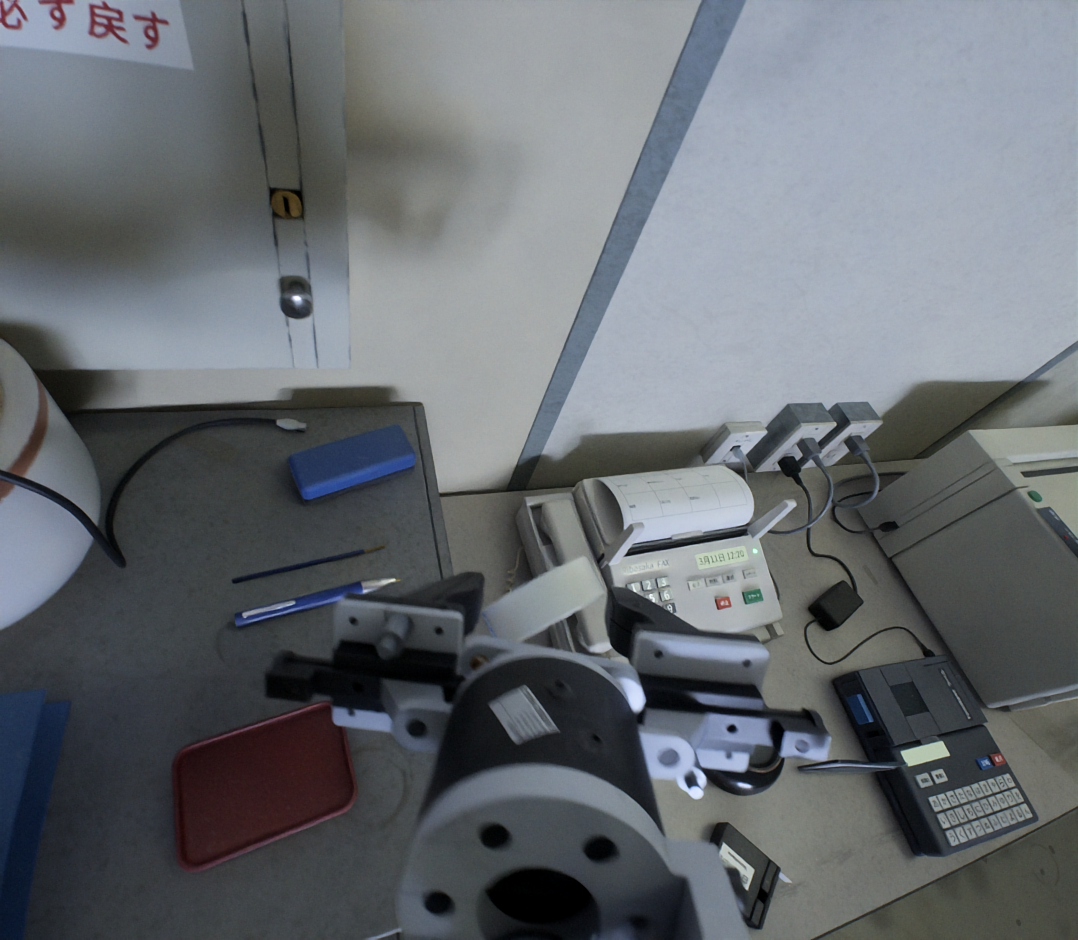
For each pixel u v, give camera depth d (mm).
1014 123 465
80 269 315
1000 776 661
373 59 320
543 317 530
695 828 589
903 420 931
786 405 788
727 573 707
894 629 817
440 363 550
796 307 607
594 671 144
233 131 275
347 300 379
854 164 463
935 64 404
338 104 277
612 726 124
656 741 148
